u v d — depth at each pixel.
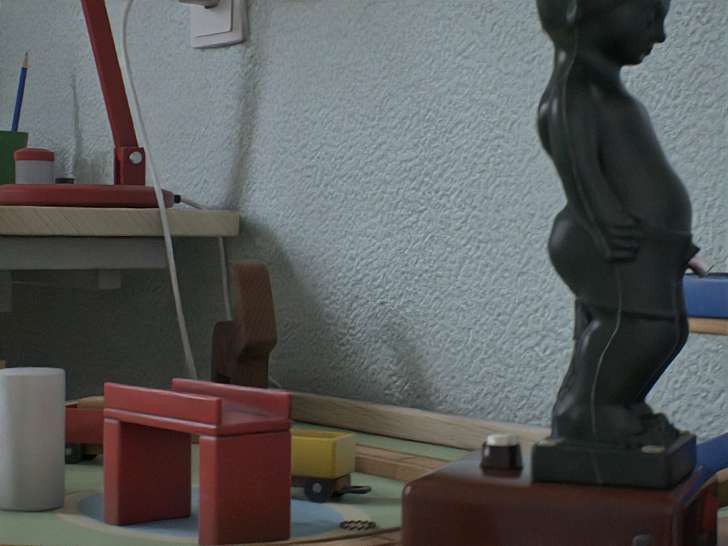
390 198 1.336
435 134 1.291
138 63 1.660
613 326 0.595
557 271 0.609
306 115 1.429
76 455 1.116
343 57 1.386
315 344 1.420
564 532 0.577
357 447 1.137
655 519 0.566
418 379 1.309
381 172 1.346
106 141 1.713
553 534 0.578
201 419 0.830
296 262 1.442
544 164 1.194
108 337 1.713
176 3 1.600
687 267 0.607
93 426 1.110
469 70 1.258
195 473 1.084
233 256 1.522
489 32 1.240
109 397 0.892
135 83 1.665
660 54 1.104
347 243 1.383
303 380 1.435
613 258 0.586
